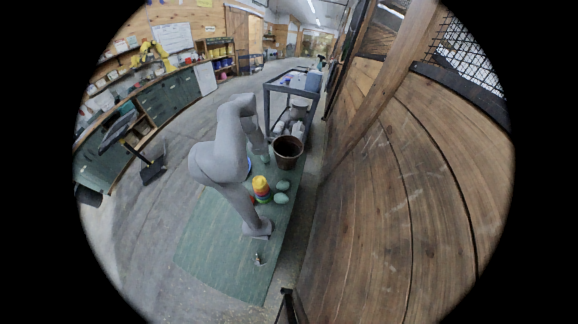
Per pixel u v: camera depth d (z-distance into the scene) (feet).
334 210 2.133
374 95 1.519
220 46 6.706
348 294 0.703
